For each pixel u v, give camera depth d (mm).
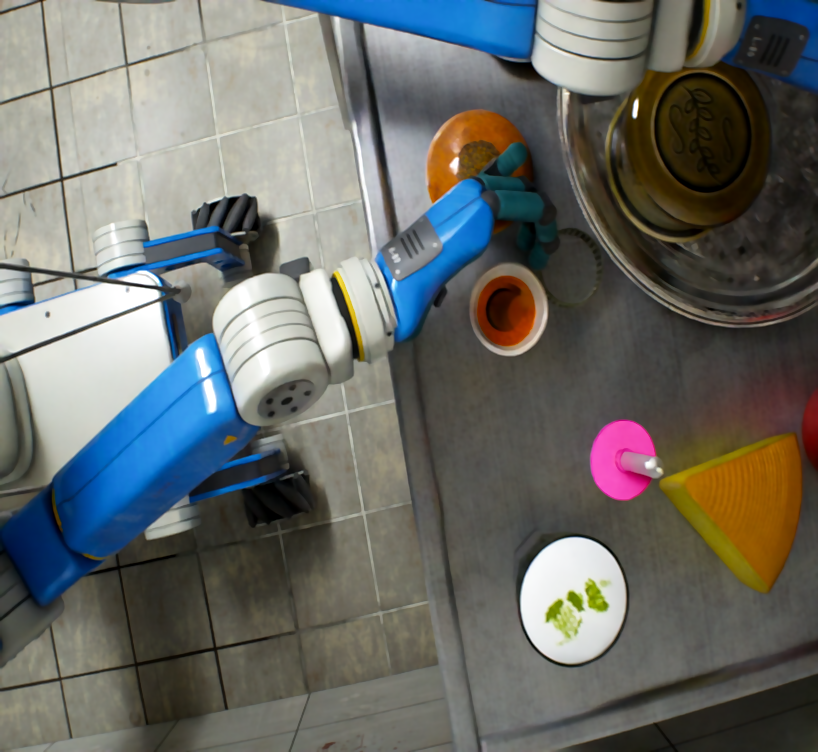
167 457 658
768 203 745
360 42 766
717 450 762
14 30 1674
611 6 481
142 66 1669
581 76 505
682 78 664
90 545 704
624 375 765
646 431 763
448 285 769
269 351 621
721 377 764
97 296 1312
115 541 720
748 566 685
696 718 1088
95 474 691
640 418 764
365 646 1632
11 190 1664
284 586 1637
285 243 1656
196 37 1670
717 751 980
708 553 760
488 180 678
